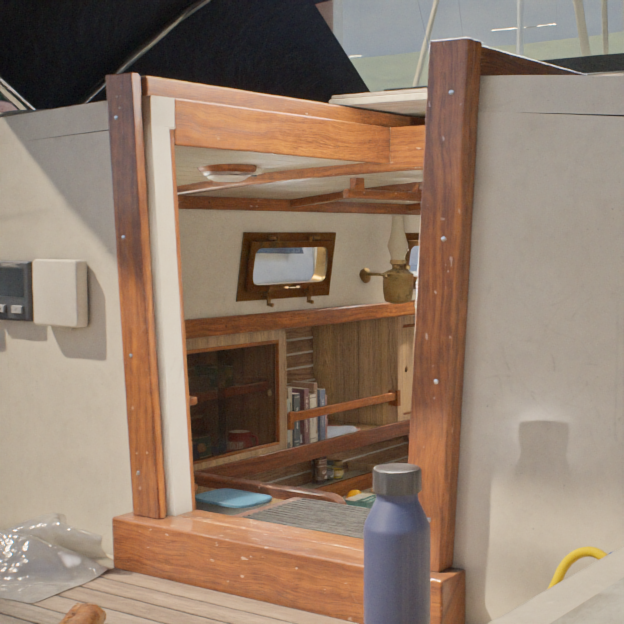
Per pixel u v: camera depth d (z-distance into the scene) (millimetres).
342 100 2405
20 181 2117
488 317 1605
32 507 2170
